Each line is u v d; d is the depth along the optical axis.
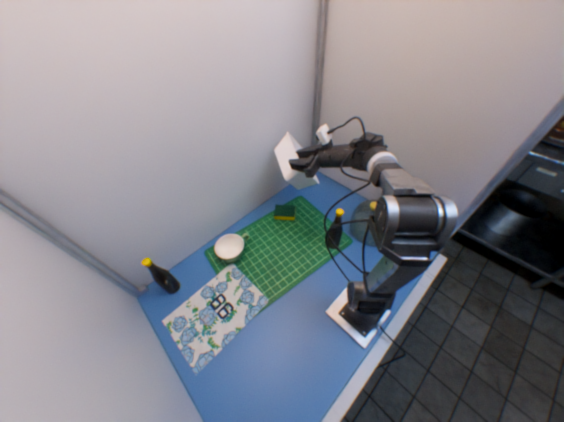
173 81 0.481
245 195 0.843
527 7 0.398
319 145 0.638
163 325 0.660
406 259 0.324
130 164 0.509
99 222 0.530
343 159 0.561
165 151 0.548
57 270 0.412
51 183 0.430
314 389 0.549
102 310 0.459
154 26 0.413
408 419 1.096
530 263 1.383
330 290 0.701
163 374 0.505
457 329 1.330
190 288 0.727
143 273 0.703
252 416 0.524
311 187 0.993
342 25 0.630
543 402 1.110
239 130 0.667
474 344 1.277
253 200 0.892
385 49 0.588
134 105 0.456
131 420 0.314
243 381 0.566
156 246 0.682
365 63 0.642
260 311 0.669
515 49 0.434
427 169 0.684
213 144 0.631
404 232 0.328
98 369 0.326
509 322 1.338
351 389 0.548
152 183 0.568
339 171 0.959
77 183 0.459
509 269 1.543
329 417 0.518
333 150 0.573
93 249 0.554
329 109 0.819
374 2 0.550
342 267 0.747
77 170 0.448
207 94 0.545
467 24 0.460
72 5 0.337
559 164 1.025
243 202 0.856
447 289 1.478
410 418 1.098
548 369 1.190
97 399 0.286
